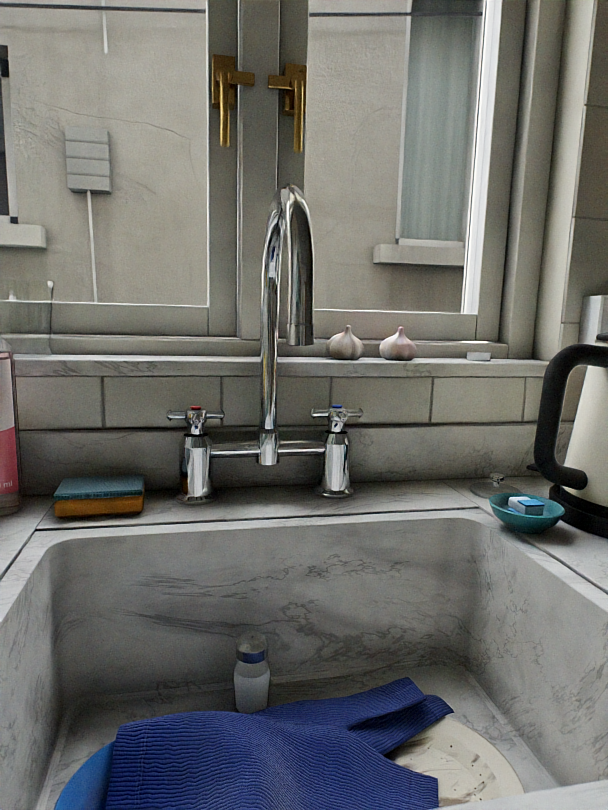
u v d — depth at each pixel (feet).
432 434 2.473
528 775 1.600
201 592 1.910
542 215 2.690
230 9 2.330
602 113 2.439
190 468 2.097
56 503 1.917
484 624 1.974
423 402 2.503
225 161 2.429
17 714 1.369
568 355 1.853
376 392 2.449
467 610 2.075
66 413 2.196
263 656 1.776
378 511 2.094
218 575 1.915
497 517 1.941
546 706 1.625
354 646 2.054
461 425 2.514
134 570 1.854
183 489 2.125
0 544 1.709
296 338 1.491
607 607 1.432
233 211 2.472
